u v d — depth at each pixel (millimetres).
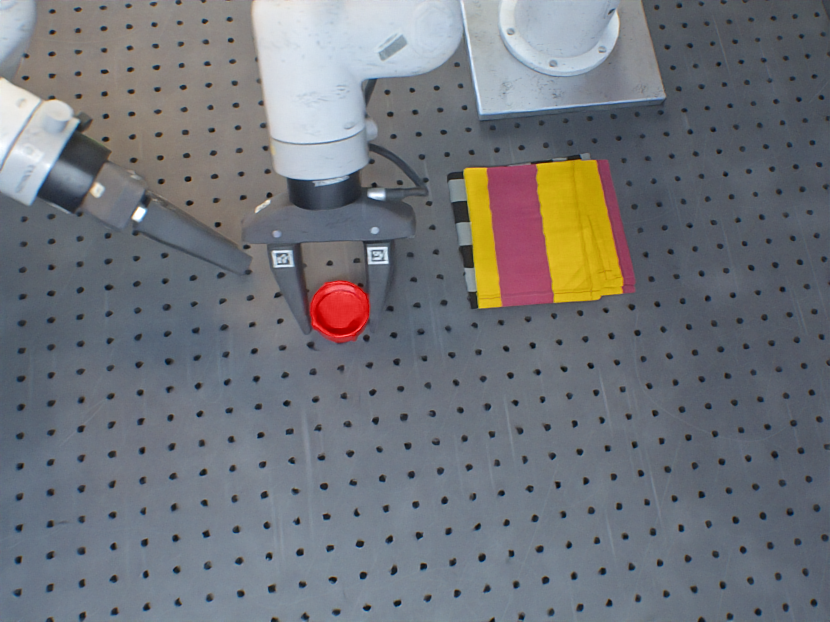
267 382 669
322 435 659
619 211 738
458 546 638
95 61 752
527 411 675
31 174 535
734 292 721
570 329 700
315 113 540
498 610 625
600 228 727
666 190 748
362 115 569
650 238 732
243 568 623
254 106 748
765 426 693
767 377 698
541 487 657
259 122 743
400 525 640
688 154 762
